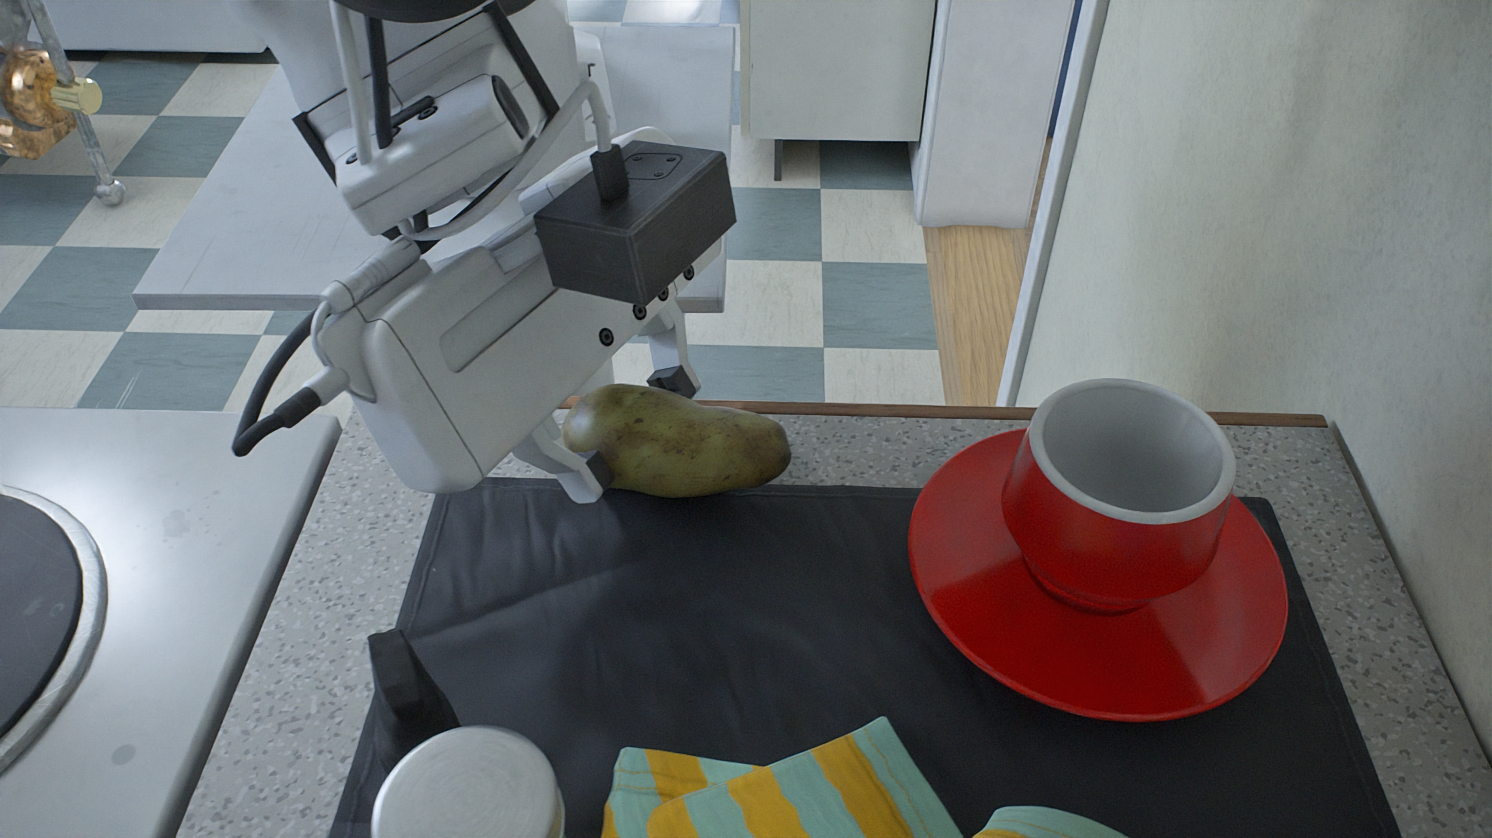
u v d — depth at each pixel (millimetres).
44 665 453
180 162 2407
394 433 427
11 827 413
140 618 479
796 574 493
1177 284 790
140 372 1930
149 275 651
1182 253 781
